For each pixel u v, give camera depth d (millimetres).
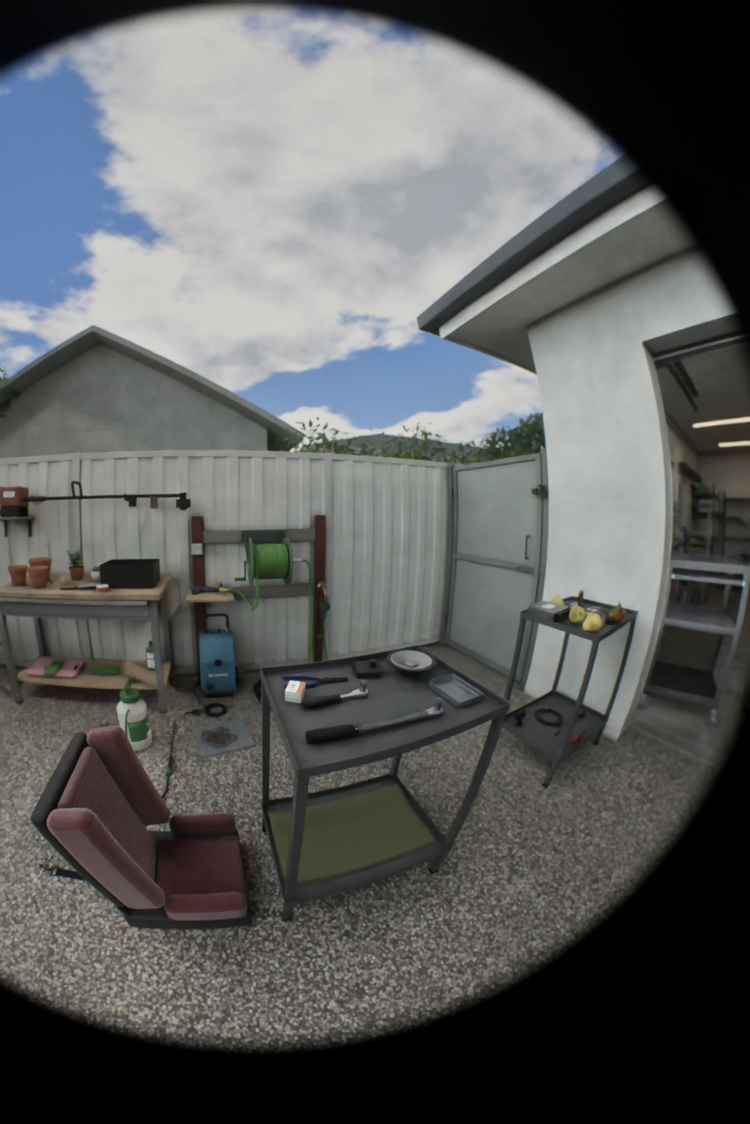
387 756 533
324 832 812
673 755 488
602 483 1181
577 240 676
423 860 604
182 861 701
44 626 2167
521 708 1293
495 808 842
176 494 2146
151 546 2286
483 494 2237
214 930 503
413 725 625
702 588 1790
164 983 280
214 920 505
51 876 581
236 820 1018
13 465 2073
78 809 480
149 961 351
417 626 2675
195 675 2429
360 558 2552
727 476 1783
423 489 2615
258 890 674
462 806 628
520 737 1075
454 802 955
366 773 1263
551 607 1131
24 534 2108
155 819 798
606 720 902
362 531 2543
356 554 2544
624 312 785
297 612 2486
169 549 2308
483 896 459
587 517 1297
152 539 2284
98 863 440
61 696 1855
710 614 695
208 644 2062
